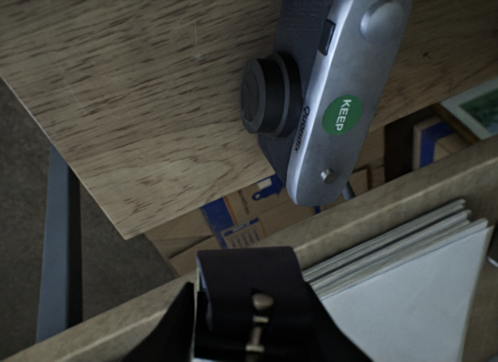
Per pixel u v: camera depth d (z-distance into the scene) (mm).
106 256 1258
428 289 338
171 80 231
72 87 216
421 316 365
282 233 310
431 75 292
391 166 1440
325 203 239
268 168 294
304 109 205
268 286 118
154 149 254
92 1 196
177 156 263
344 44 179
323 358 105
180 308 123
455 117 1232
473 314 473
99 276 1298
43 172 1025
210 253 133
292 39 214
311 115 200
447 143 1246
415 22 261
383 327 354
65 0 192
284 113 211
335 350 104
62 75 211
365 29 173
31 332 1348
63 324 350
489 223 362
